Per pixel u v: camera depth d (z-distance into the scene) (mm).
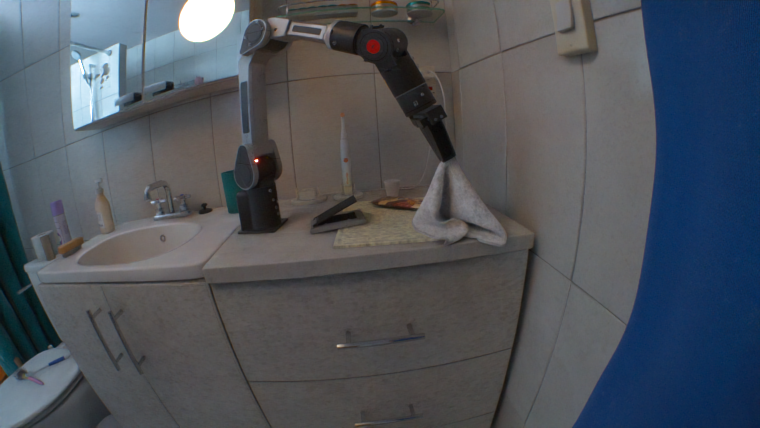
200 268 471
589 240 389
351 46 440
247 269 460
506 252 531
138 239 721
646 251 199
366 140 892
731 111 94
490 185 725
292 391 565
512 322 585
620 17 232
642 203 276
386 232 556
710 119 115
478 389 637
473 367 608
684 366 132
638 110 255
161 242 743
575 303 425
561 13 309
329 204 796
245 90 533
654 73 156
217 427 586
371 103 861
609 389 231
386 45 412
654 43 145
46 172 695
